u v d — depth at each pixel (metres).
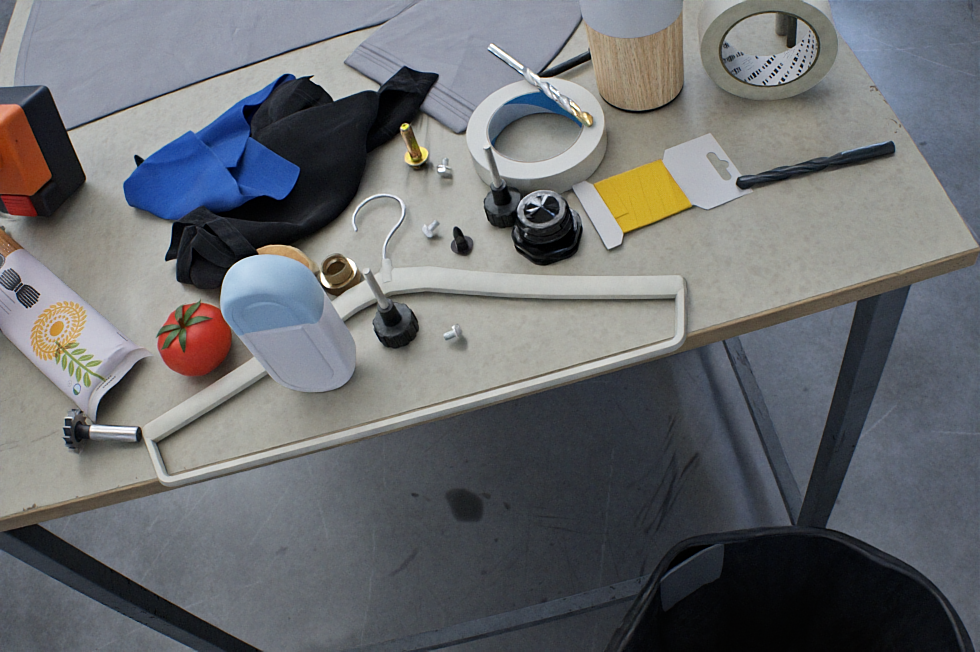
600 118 0.708
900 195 0.641
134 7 0.993
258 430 0.643
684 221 0.667
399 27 0.858
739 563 0.911
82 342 0.691
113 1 1.014
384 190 0.745
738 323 0.616
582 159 0.688
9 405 0.706
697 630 0.995
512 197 0.692
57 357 0.690
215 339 0.653
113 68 0.931
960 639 0.764
